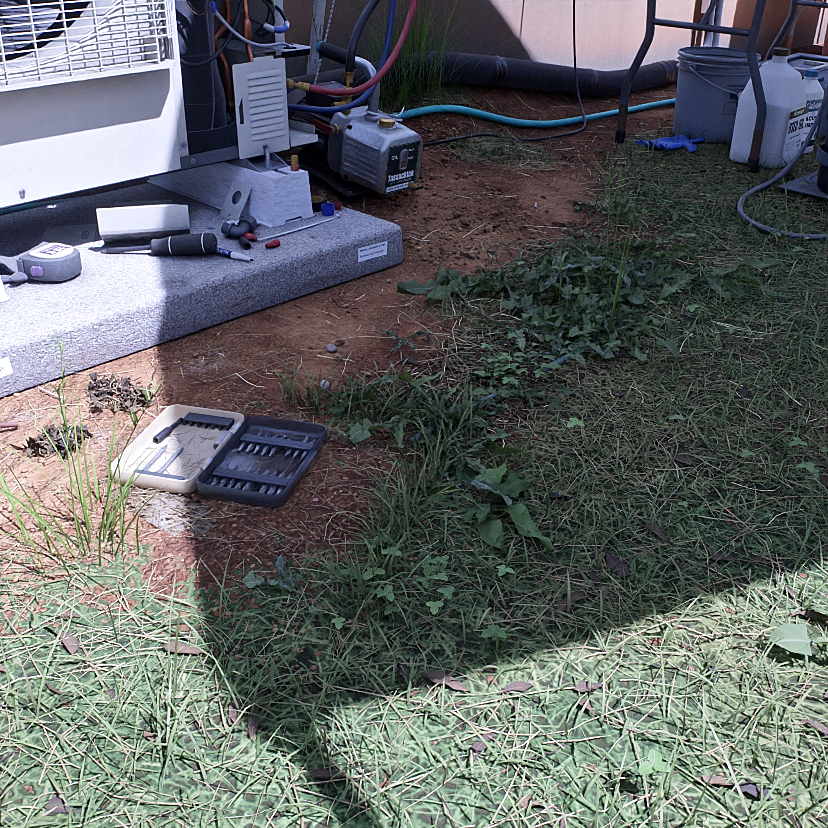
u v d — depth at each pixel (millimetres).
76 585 1025
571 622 987
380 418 1357
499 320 1653
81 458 1249
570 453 1278
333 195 2207
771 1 4248
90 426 1328
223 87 2013
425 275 1844
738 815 781
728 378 1474
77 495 1087
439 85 2698
